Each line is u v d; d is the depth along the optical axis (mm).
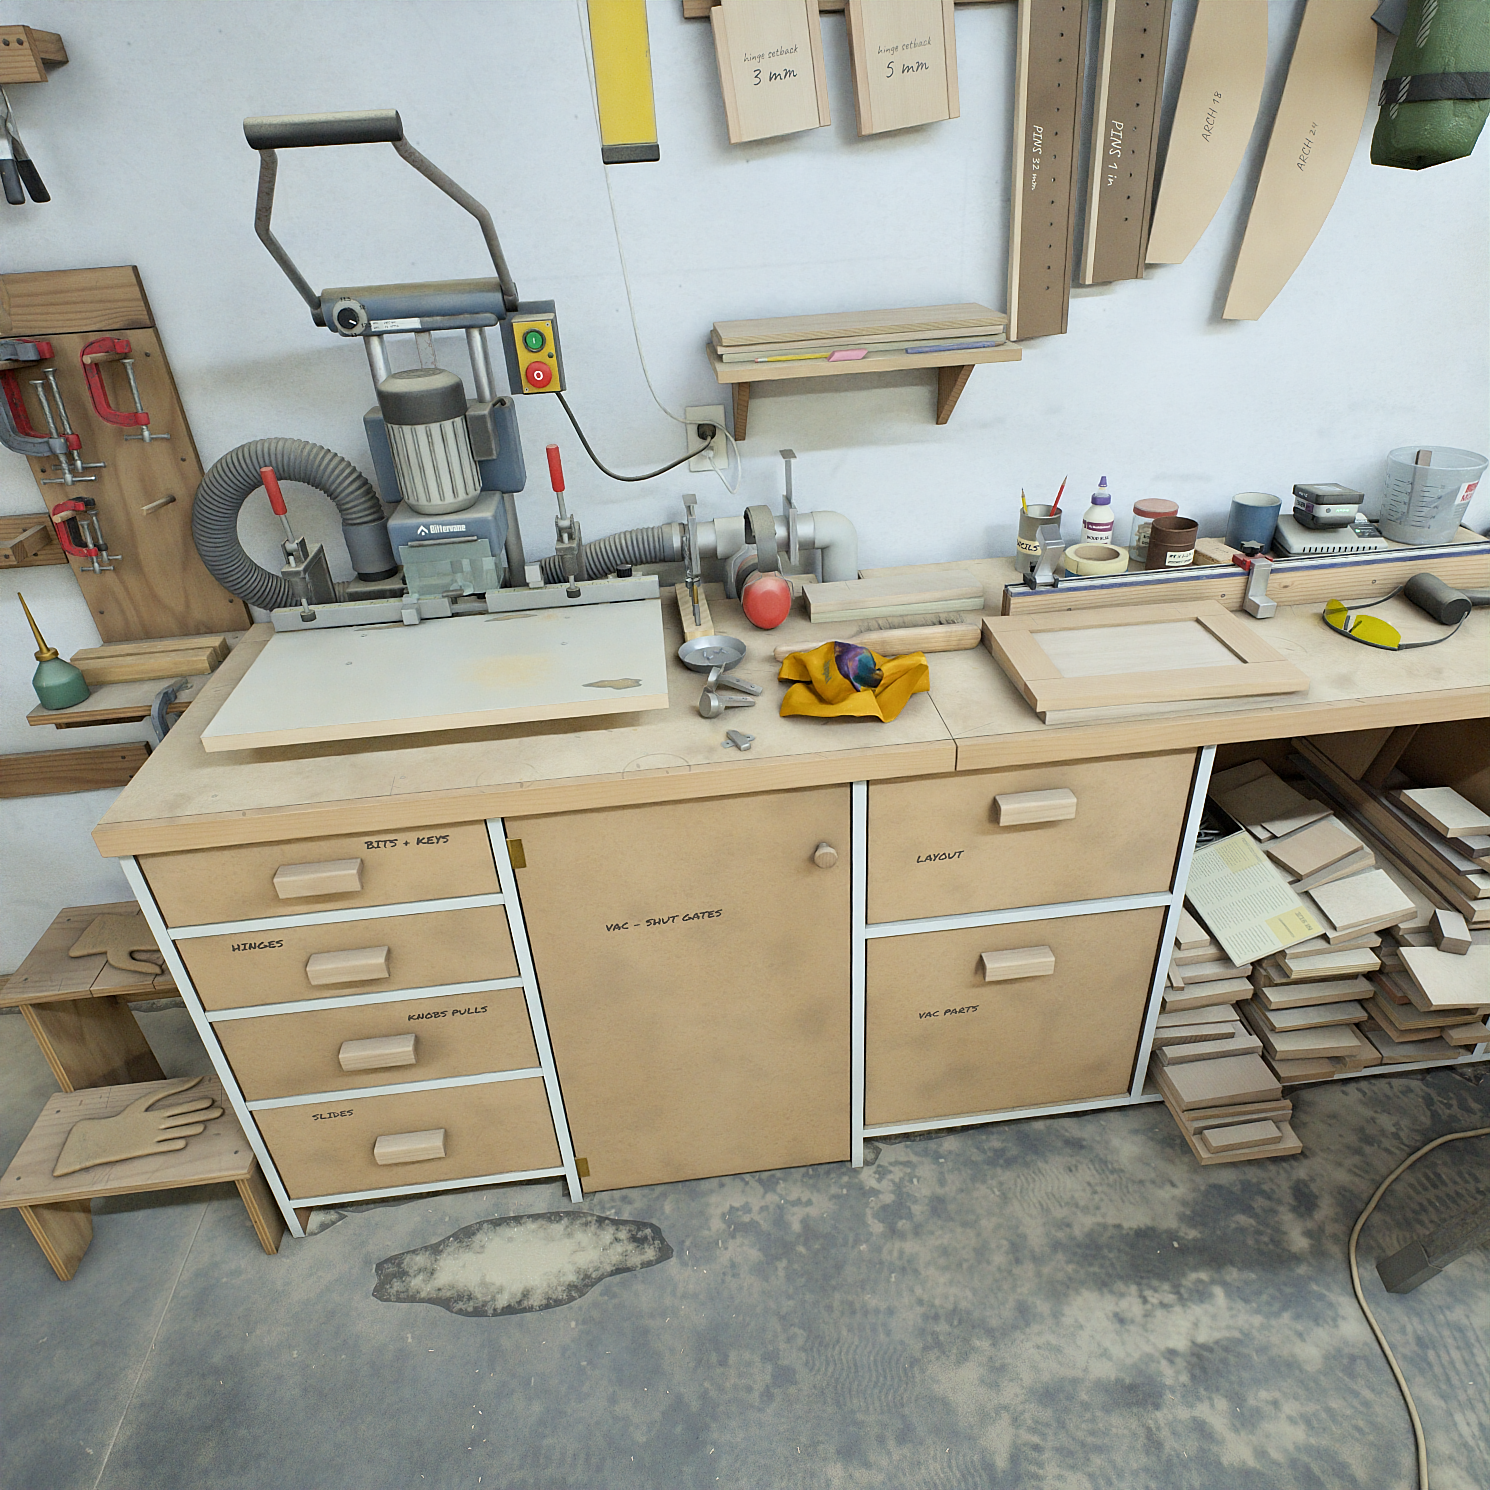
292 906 1394
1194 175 1629
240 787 1359
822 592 1735
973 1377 1491
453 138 1539
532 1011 1535
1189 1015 1771
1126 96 1564
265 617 1889
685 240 1642
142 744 1976
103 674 1697
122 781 2009
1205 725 1377
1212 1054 1726
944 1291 1604
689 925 1484
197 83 1473
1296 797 1986
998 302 1740
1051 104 1559
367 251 1603
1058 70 1538
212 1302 1653
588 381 1736
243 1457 1451
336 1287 1664
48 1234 1653
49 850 2092
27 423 1625
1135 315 1775
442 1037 1546
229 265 1594
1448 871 1708
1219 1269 1610
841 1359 1523
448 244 1610
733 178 1605
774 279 1685
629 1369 1527
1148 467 1918
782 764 1339
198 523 1623
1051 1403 1455
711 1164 1761
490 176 1569
